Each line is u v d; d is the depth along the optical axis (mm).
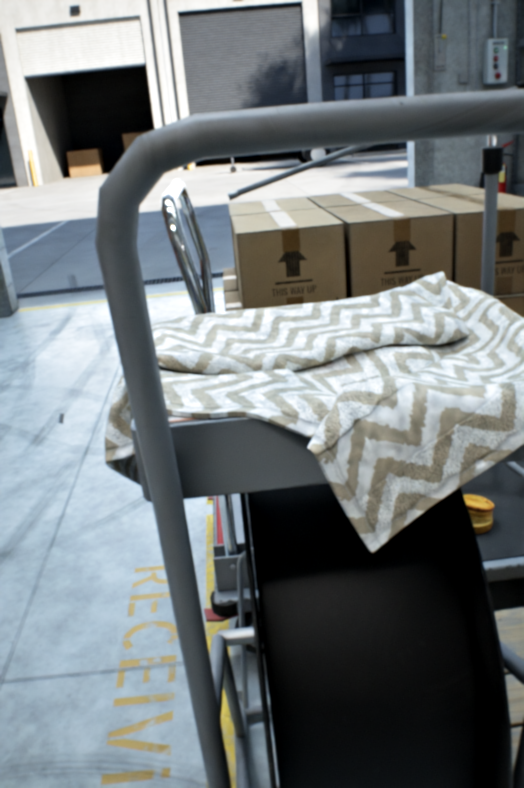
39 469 2145
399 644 580
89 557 1663
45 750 1126
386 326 613
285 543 624
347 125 306
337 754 574
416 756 579
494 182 1203
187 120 305
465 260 1846
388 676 575
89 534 1762
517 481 1465
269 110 306
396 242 1810
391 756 577
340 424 414
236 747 1057
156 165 309
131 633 1390
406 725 573
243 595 1122
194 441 444
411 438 426
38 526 1820
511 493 1422
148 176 312
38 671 1306
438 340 623
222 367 549
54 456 2226
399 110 306
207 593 1495
